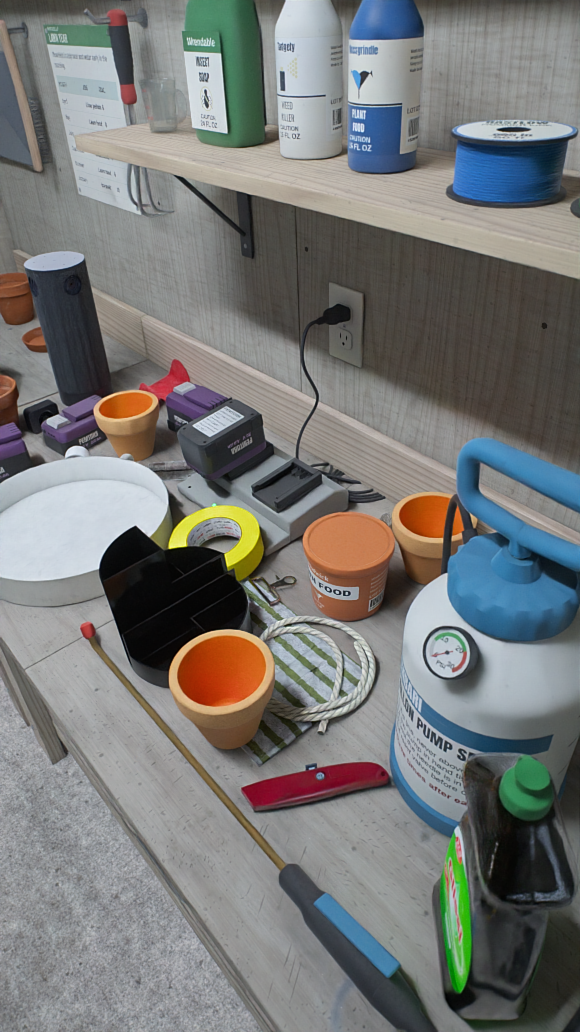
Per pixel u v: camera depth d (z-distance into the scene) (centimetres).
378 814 68.6
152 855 69.7
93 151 93.4
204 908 62.3
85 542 103.6
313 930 58.7
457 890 52.0
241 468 108.2
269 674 70.2
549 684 53.4
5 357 158.4
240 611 88.8
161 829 68.3
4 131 162.1
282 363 119.2
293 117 73.7
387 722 77.0
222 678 77.2
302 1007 56.0
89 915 147.3
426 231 57.4
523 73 67.6
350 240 94.7
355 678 81.5
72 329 127.5
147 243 136.7
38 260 124.9
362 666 82.2
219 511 100.7
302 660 84.0
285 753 74.4
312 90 71.7
